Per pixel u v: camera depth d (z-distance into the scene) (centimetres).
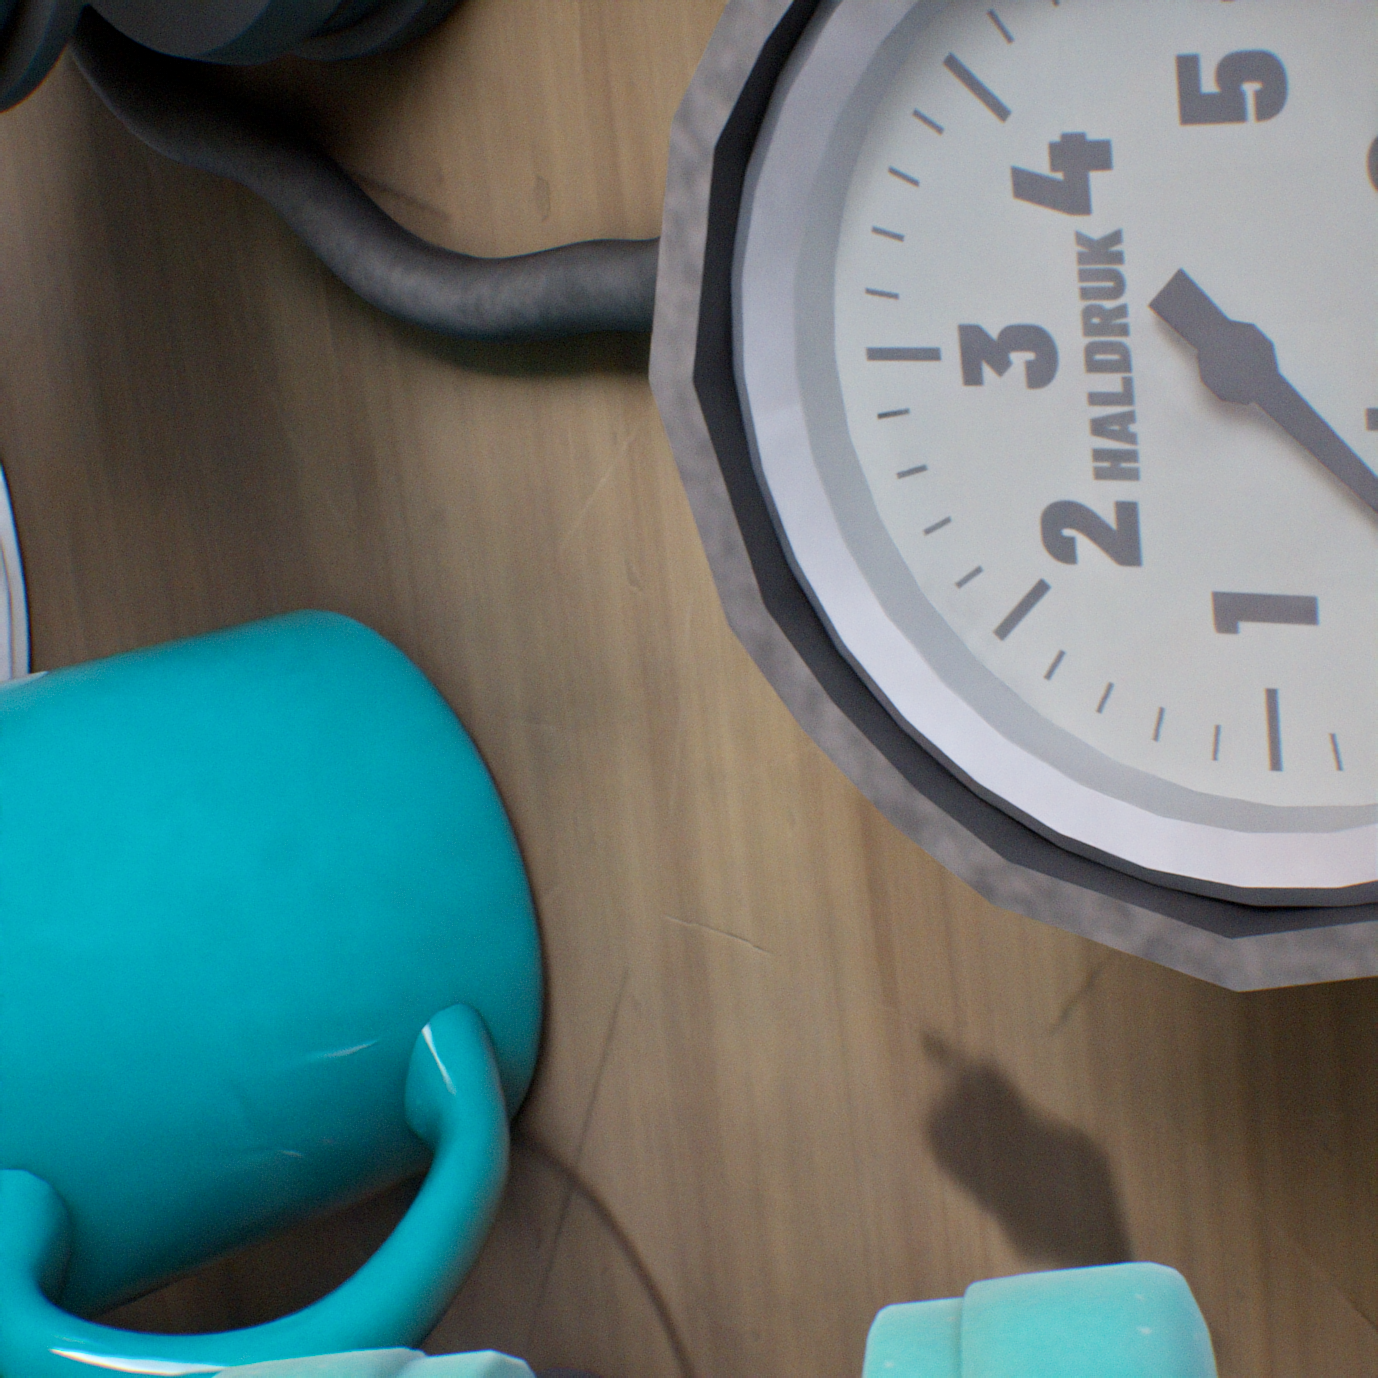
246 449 41.0
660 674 34.4
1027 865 18.4
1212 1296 29.5
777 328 18.6
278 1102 35.6
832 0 17.7
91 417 44.7
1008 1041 31.0
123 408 43.7
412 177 35.9
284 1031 35.4
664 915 35.6
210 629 39.6
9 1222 33.1
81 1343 32.0
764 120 18.3
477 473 36.4
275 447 40.4
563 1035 38.2
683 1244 37.2
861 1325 34.5
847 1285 34.5
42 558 47.4
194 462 42.4
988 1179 31.8
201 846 35.3
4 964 33.6
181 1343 32.1
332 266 36.1
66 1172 34.0
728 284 18.7
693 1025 35.7
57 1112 33.8
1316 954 17.5
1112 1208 30.4
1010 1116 31.3
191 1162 35.1
